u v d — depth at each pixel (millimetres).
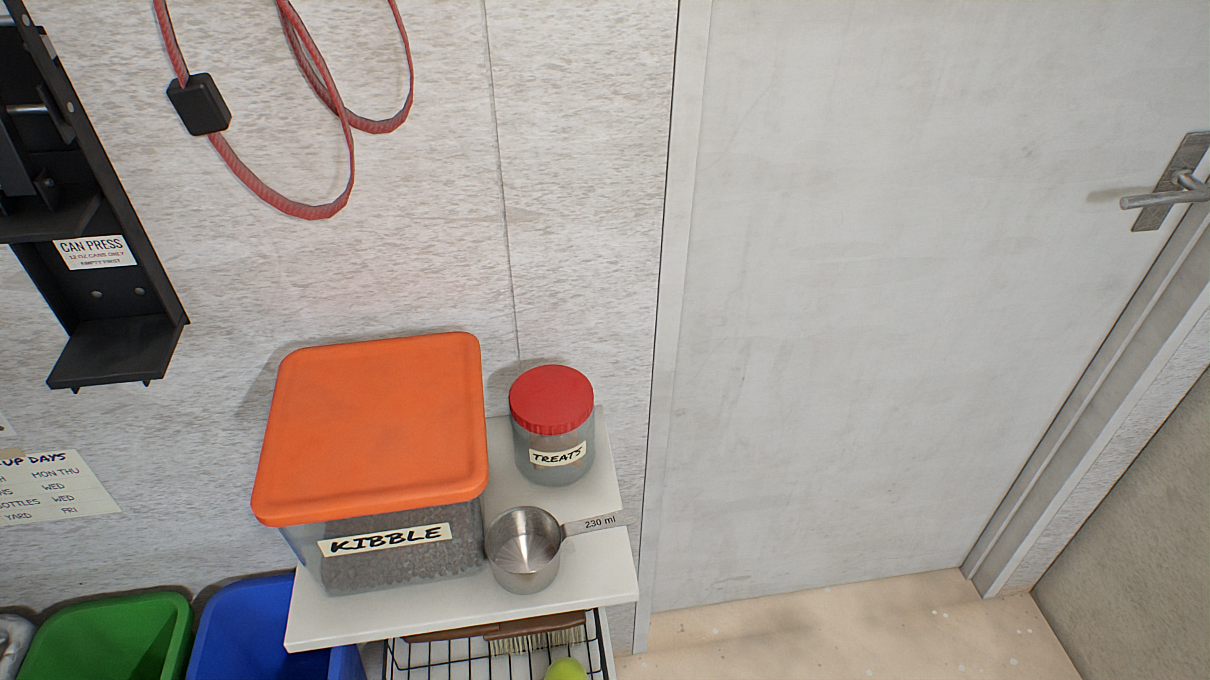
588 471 894
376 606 763
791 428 1213
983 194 946
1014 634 1561
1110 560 1389
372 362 782
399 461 687
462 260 786
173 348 735
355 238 746
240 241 727
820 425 1221
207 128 570
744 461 1253
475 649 1193
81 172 644
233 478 955
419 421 723
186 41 597
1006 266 1042
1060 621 1541
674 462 1222
